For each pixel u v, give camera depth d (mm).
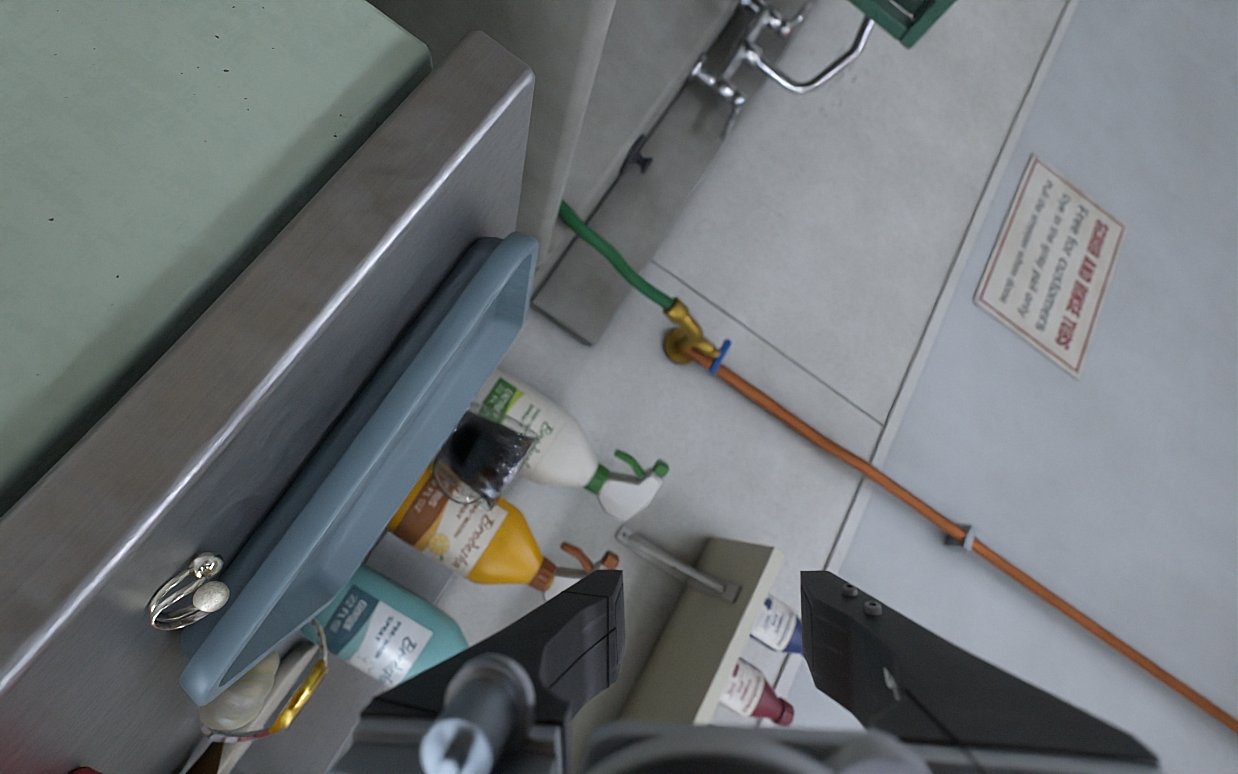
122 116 211
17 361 188
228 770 606
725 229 980
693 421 892
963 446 1016
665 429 878
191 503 190
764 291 975
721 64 967
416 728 105
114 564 172
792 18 1090
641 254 902
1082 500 1060
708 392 909
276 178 221
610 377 872
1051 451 1066
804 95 1089
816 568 895
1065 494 1053
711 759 70
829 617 147
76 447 175
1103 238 1215
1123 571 1050
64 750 224
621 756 76
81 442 176
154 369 184
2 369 187
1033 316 1119
